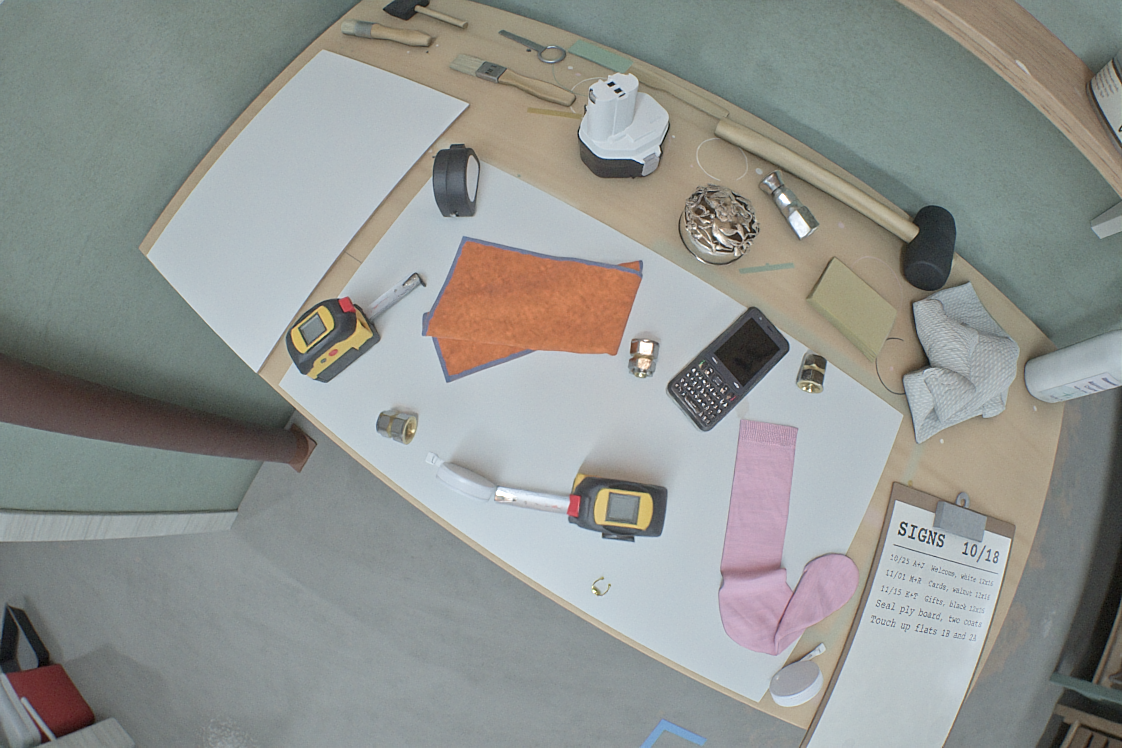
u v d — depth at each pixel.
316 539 1.108
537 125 0.524
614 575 0.399
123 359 0.602
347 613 1.057
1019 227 0.396
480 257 0.478
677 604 0.390
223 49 0.496
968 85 0.320
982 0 0.204
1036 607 0.941
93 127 0.380
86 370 0.532
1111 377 0.292
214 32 0.465
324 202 0.501
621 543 0.406
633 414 0.436
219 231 0.500
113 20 0.321
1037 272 0.417
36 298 0.402
